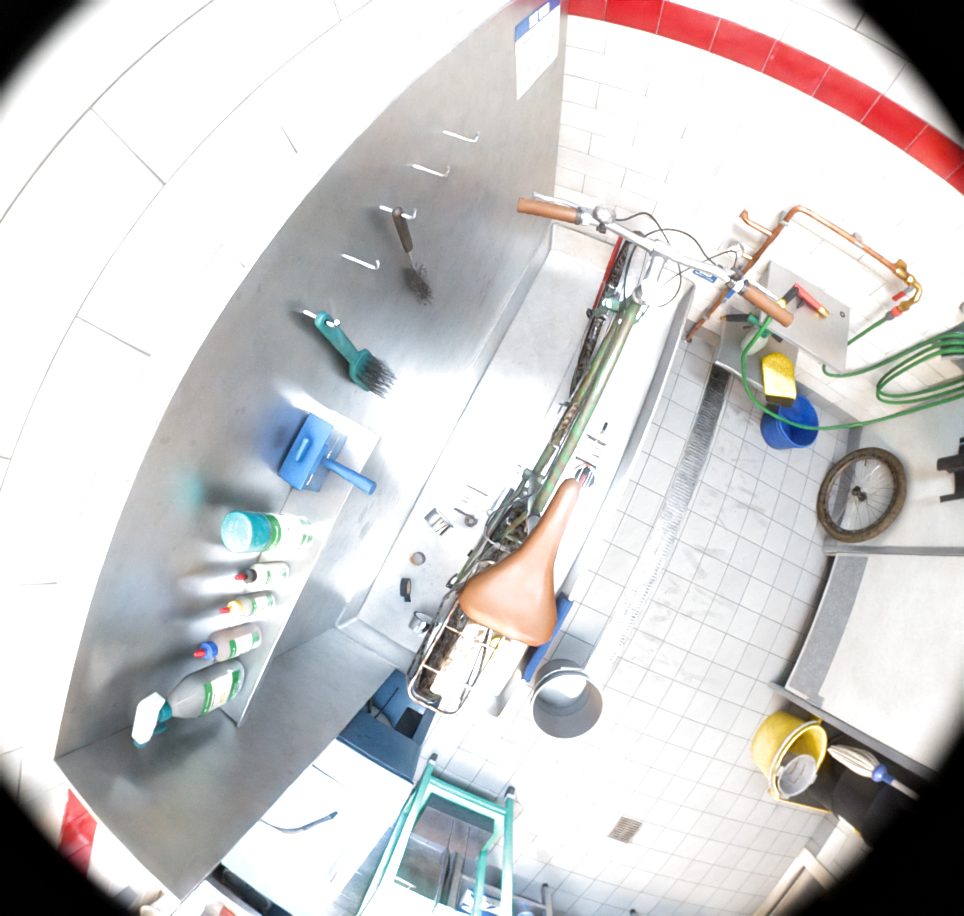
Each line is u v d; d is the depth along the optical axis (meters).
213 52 0.231
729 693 1.445
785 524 1.591
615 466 1.565
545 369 1.690
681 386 1.813
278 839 0.738
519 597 0.580
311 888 0.689
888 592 1.005
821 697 1.071
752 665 1.459
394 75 0.445
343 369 0.728
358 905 0.901
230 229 0.372
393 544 1.595
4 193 0.150
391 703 1.528
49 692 0.305
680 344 1.861
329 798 0.766
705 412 1.779
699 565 1.616
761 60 0.599
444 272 0.931
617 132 1.064
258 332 0.482
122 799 0.326
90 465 0.320
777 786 1.112
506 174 0.962
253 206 0.385
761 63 0.606
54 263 0.213
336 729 0.803
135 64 0.184
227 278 0.405
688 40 0.660
